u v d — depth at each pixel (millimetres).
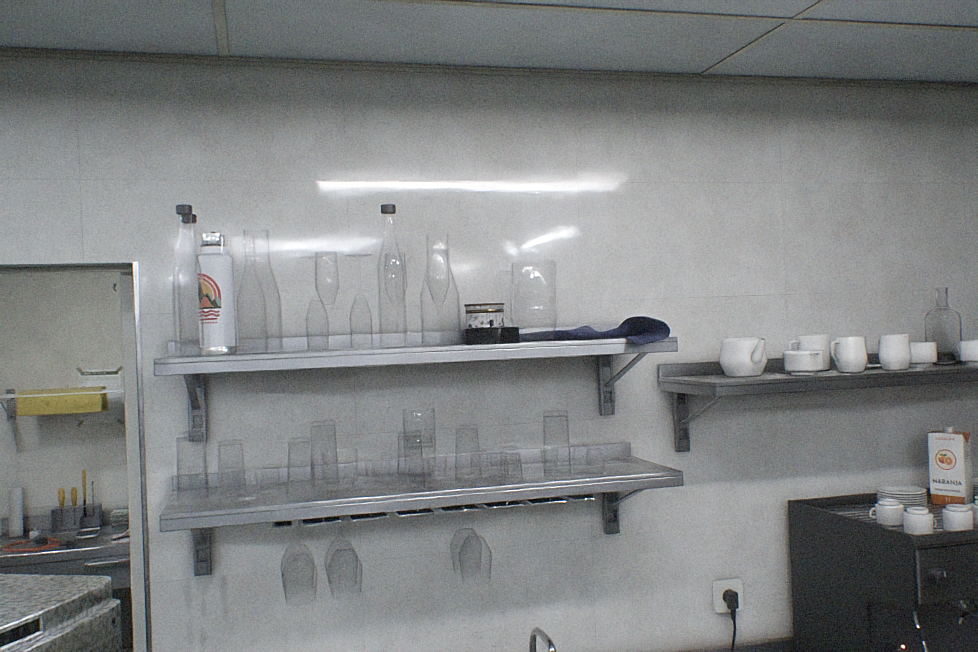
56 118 2050
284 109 2176
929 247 2628
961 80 2621
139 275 2089
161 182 2104
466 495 1952
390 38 2047
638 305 2399
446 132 2275
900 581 2037
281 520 1854
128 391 2225
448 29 2002
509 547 2302
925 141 2629
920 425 2613
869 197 2580
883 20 2066
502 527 2298
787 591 2499
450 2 1831
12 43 1993
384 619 2220
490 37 2067
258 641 2145
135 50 2066
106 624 3384
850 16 2028
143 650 2227
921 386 2616
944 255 2641
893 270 2597
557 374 2340
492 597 2289
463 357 1954
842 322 2553
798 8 1962
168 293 2104
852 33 2149
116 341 4970
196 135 2124
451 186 2276
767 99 2503
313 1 1808
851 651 2217
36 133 2039
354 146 2216
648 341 2025
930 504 2450
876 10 1997
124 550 4408
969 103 2668
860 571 2170
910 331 2609
